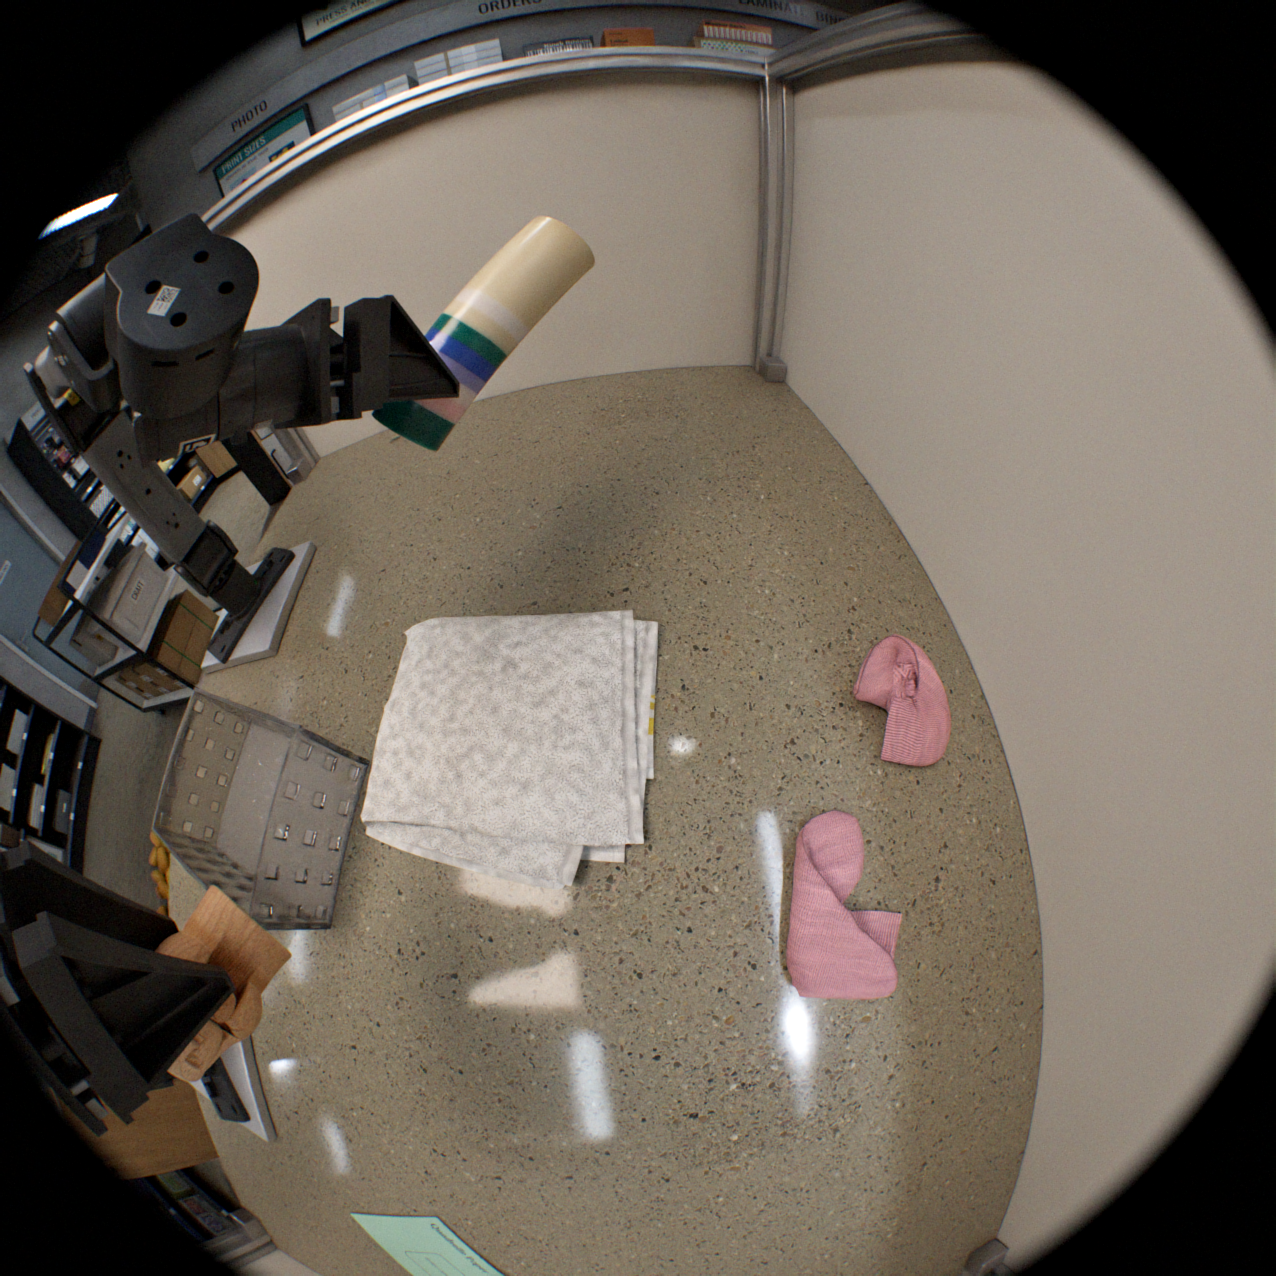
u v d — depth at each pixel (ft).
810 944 0.687
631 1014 0.713
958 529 0.980
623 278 1.527
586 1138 0.537
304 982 0.725
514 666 1.045
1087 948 0.409
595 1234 0.332
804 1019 0.658
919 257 0.630
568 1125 0.559
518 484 1.576
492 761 0.927
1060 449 0.510
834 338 1.295
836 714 1.007
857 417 1.363
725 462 1.532
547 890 0.870
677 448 1.601
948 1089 0.446
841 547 1.275
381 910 0.849
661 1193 0.424
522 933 0.821
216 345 0.212
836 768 0.941
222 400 0.353
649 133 0.778
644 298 1.640
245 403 0.397
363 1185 0.342
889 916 0.725
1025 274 0.340
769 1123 0.520
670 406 1.794
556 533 1.406
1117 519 0.405
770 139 0.710
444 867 0.906
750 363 2.015
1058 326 0.346
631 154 0.887
